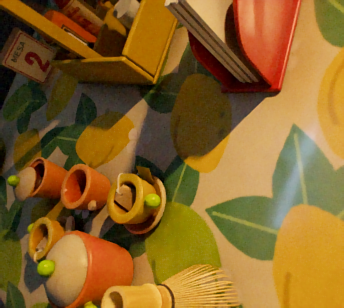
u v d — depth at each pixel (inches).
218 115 13.19
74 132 19.75
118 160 16.34
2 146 25.93
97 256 11.81
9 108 27.34
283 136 11.15
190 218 12.58
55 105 22.32
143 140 15.60
